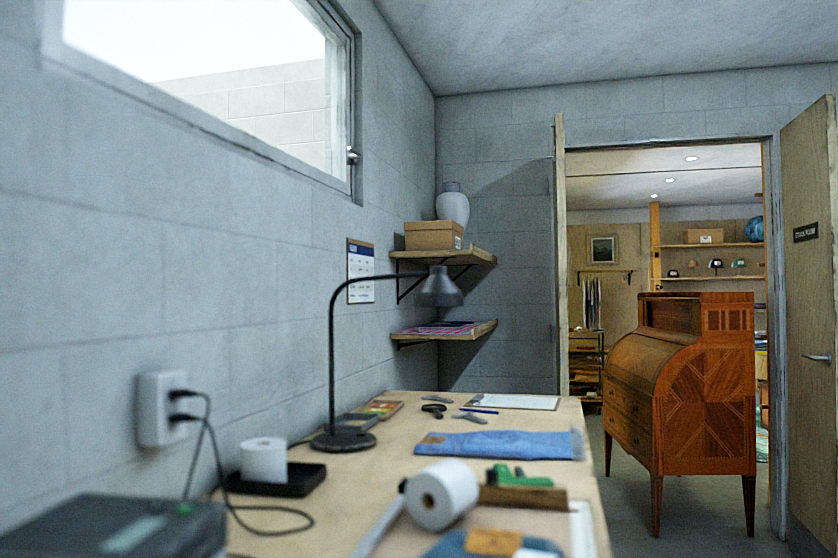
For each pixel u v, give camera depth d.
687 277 7.305
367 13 2.051
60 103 0.757
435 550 0.732
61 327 0.755
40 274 0.725
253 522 0.919
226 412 1.137
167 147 0.976
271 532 0.879
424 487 0.857
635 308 7.461
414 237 2.276
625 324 7.488
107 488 0.826
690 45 2.518
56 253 0.750
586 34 2.415
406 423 1.625
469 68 2.786
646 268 7.438
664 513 3.084
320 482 1.102
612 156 4.644
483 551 0.734
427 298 1.350
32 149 0.714
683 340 2.934
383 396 2.058
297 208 1.471
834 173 2.122
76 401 0.776
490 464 1.224
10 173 0.684
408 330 2.373
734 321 2.767
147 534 0.556
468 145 3.132
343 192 1.882
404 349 2.463
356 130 1.987
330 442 1.350
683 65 2.748
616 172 5.277
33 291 0.714
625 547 2.682
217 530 0.624
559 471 1.167
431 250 2.220
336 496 1.039
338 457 1.291
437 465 0.892
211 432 0.890
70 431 0.765
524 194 3.046
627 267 7.500
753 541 2.693
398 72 2.449
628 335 3.743
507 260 3.061
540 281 3.013
